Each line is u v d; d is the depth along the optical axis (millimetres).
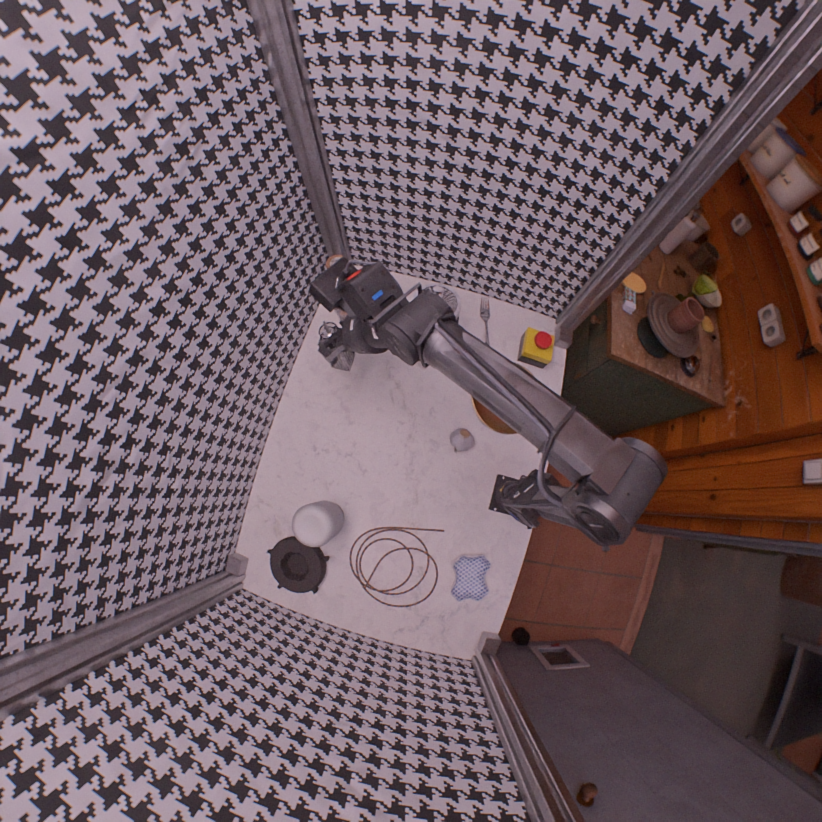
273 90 270
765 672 1166
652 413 1103
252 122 275
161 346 306
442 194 469
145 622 296
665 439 1102
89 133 115
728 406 767
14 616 133
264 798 155
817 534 437
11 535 140
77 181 129
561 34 162
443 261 657
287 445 669
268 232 431
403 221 563
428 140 364
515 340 714
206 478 471
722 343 821
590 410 1316
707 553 1413
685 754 419
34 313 139
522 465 659
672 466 1125
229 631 425
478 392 295
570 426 253
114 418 260
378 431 674
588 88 211
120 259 207
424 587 611
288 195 435
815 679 907
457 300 545
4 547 132
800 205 387
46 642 161
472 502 645
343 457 664
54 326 162
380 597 607
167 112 167
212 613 454
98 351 218
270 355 585
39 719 106
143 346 278
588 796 362
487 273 651
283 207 438
